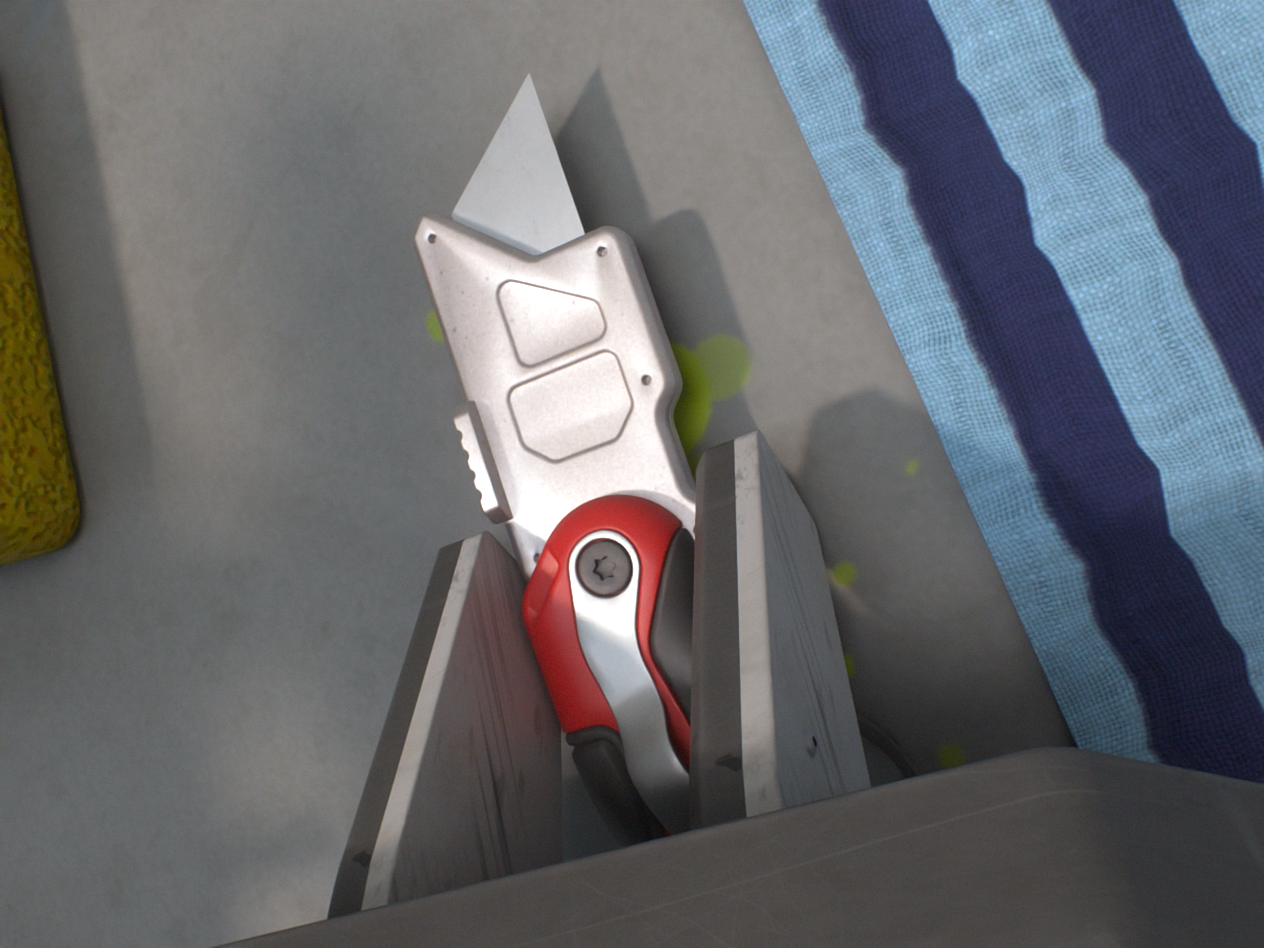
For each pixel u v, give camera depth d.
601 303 0.141
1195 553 0.130
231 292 0.177
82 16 0.186
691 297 0.151
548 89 0.157
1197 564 0.130
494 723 0.128
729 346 0.150
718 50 0.149
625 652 0.133
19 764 0.195
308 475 0.173
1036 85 0.134
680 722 0.131
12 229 0.186
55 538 0.183
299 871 0.175
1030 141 0.135
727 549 0.115
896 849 0.068
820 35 0.143
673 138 0.151
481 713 0.126
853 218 0.142
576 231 0.145
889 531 0.143
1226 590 0.129
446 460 0.165
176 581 0.182
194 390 0.180
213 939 0.181
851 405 0.144
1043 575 0.135
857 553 0.144
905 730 0.143
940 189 0.138
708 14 0.149
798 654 0.109
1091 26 0.132
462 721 0.122
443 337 0.150
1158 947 0.059
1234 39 0.127
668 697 0.131
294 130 0.172
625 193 0.154
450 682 0.123
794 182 0.146
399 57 0.165
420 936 0.081
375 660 0.170
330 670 0.172
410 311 0.166
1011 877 0.063
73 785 0.191
